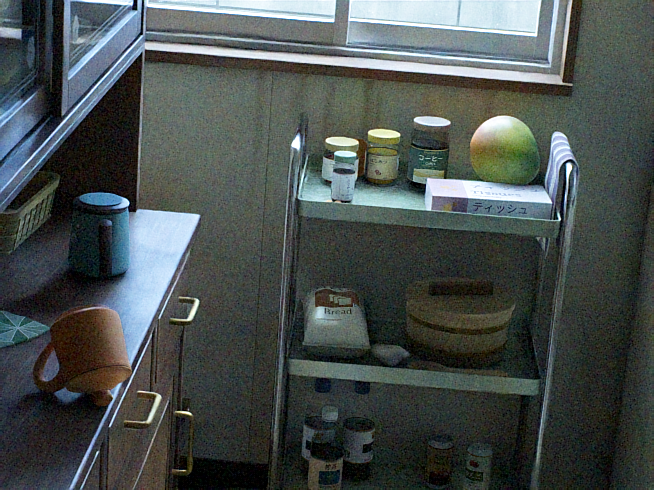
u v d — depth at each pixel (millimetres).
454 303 3185
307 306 3235
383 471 3460
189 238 2648
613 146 3315
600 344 3445
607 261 3389
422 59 3356
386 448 3547
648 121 3295
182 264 2573
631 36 3245
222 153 3370
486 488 3375
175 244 2610
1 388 2028
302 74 3309
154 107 3349
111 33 2418
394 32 3391
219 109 3342
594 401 3484
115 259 2428
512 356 3262
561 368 3466
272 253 3429
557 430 3510
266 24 3366
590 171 3333
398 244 3406
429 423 3523
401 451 3493
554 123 3308
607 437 3508
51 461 1847
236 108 3339
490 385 3079
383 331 3341
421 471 3473
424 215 2984
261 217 3406
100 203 2412
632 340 3397
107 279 2431
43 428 1928
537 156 3112
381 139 3188
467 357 3171
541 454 3118
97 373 1973
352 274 3432
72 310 2002
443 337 3163
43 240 2581
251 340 3491
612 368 3459
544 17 3361
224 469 3582
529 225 2981
